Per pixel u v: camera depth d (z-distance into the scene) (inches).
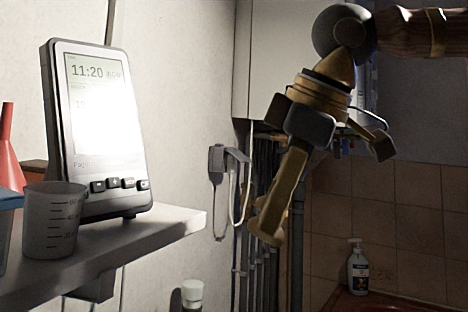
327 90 18.66
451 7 67.60
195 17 47.20
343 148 55.29
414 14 19.17
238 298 53.72
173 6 43.33
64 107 18.42
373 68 61.62
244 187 52.87
